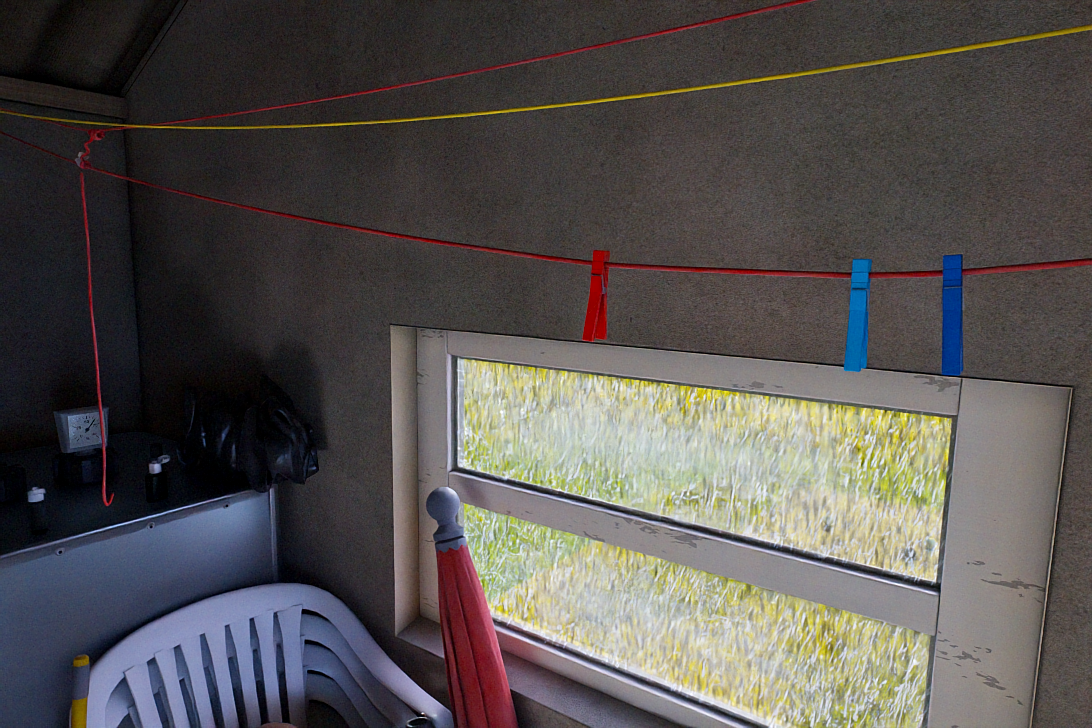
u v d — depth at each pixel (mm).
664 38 1037
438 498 1347
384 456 1507
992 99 811
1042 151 789
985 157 821
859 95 892
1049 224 793
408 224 1390
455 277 1332
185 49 1794
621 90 1087
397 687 1423
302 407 1662
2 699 1206
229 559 1521
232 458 1542
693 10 1007
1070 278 787
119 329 2063
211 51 1727
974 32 815
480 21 1233
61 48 1836
